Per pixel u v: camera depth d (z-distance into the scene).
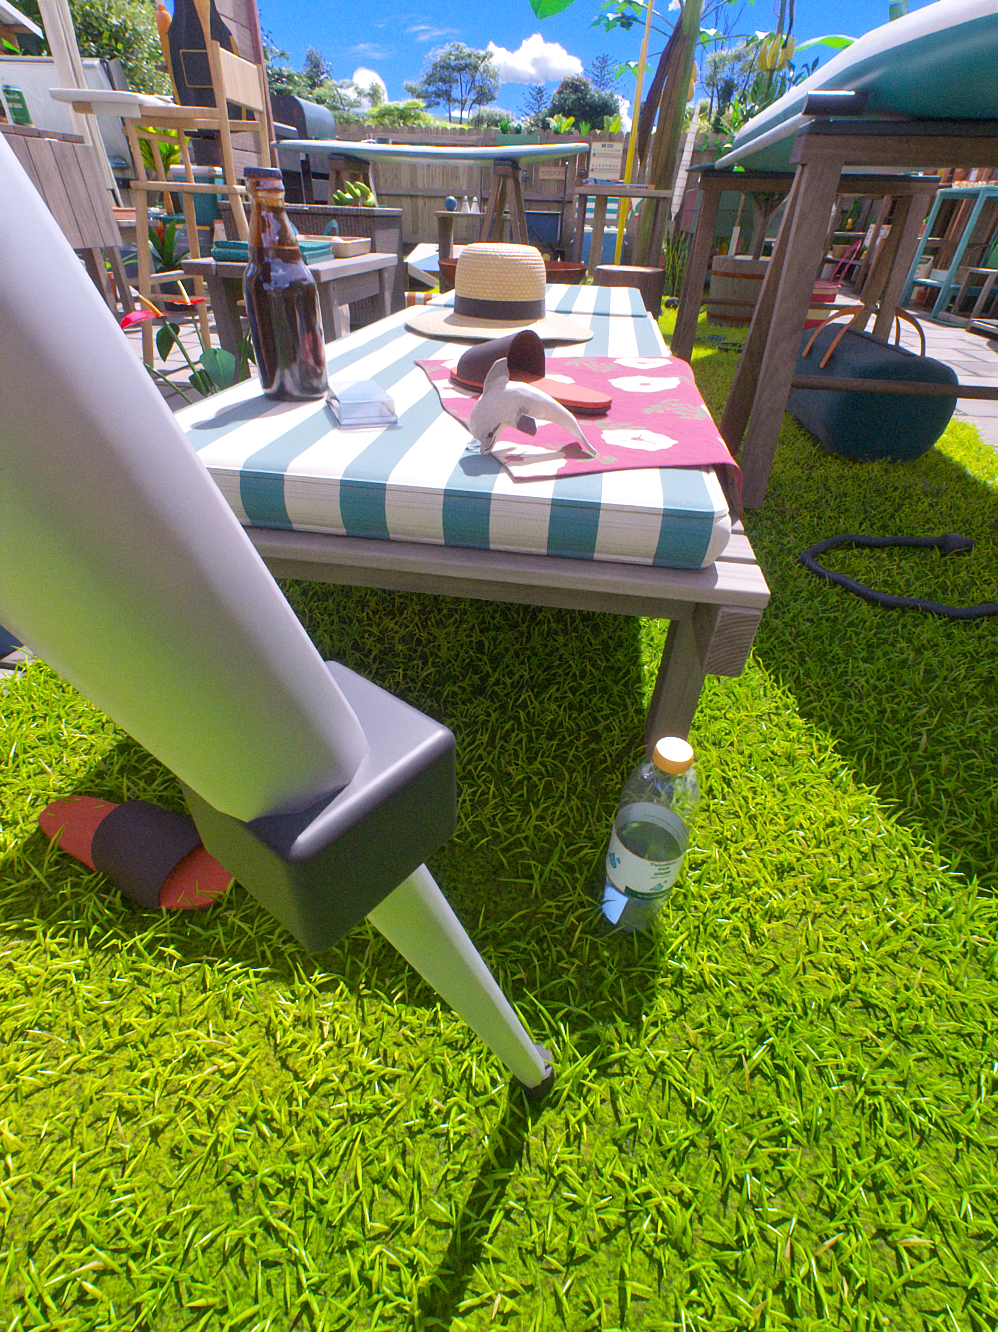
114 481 0.065
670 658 0.685
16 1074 0.482
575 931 0.590
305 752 0.105
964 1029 0.524
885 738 0.811
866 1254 0.414
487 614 1.047
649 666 0.928
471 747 0.765
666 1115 0.473
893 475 1.680
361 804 0.115
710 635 0.528
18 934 0.572
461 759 0.768
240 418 0.636
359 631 0.994
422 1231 0.415
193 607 0.078
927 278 5.411
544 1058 0.472
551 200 7.701
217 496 0.082
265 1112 0.462
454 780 0.137
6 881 0.610
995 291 4.421
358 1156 0.446
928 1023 0.522
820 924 0.605
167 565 0.073
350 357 0.912
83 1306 0.384
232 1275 0.388
